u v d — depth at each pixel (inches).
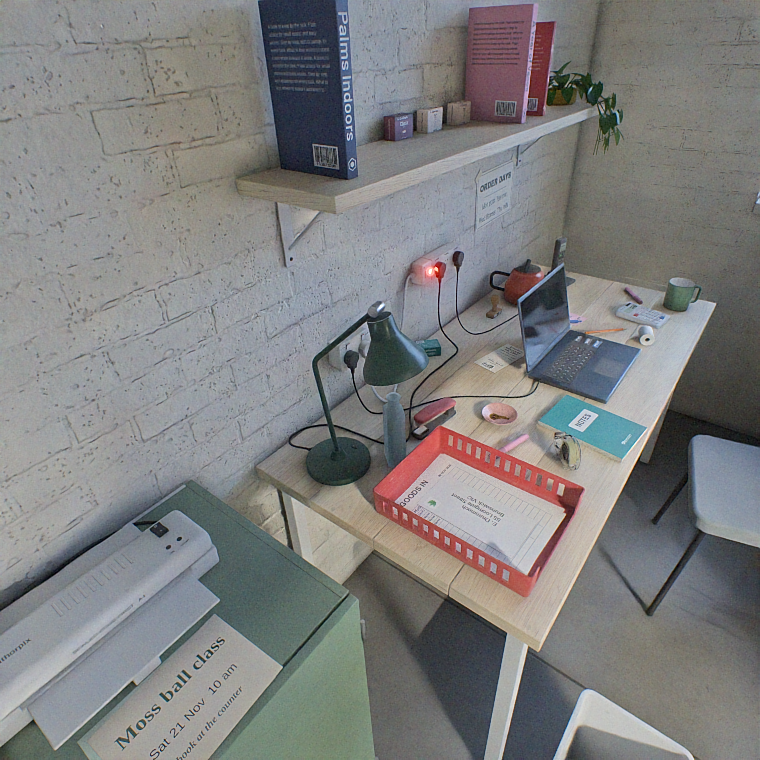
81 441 33.31
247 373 43.05
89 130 27.95
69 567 33.32
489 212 68.48
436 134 48.27
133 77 28.84
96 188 29.16
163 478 39.57
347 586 69.09
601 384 54.82
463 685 58.20
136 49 28.50
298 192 32.82
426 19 46.60
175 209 33.33
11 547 31.89
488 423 50.99
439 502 42.36
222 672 28.72
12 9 23.84
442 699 57.05
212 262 36.84
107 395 33.72
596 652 60.75
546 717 55.23
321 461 46.12
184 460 40.66
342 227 46.60
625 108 79.80
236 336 40.82
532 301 55.74
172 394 37.75
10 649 27.04
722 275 82.30
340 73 31.00
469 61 52.55
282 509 53.13
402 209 52.98
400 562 38.96
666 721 54.53
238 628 30.89
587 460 46.21
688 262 84.42
